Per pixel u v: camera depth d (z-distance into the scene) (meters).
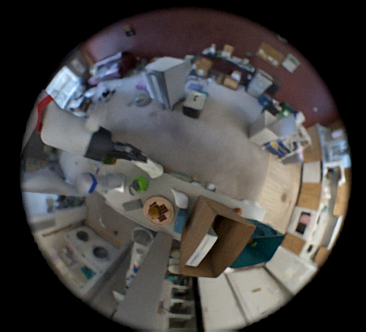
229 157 1.543
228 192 1.503
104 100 1.637
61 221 0.600
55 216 0.473
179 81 1.079
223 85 1.659
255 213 0.581
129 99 1.623
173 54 1.334
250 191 1.506
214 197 0.588
